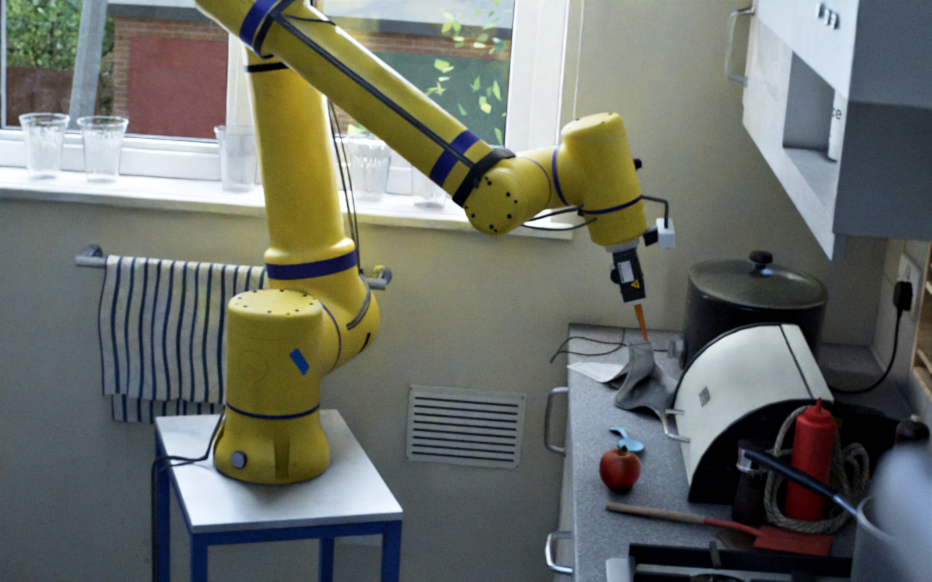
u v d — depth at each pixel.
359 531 2.518
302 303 2.603
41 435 3.186
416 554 3.217
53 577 3.277
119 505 3.221
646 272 3.027
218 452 2.625
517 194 2.381
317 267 2.686
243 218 3.036
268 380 2.560
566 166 2.503
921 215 1.925
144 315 3.022
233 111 3.123
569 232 2.977
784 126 2.365
